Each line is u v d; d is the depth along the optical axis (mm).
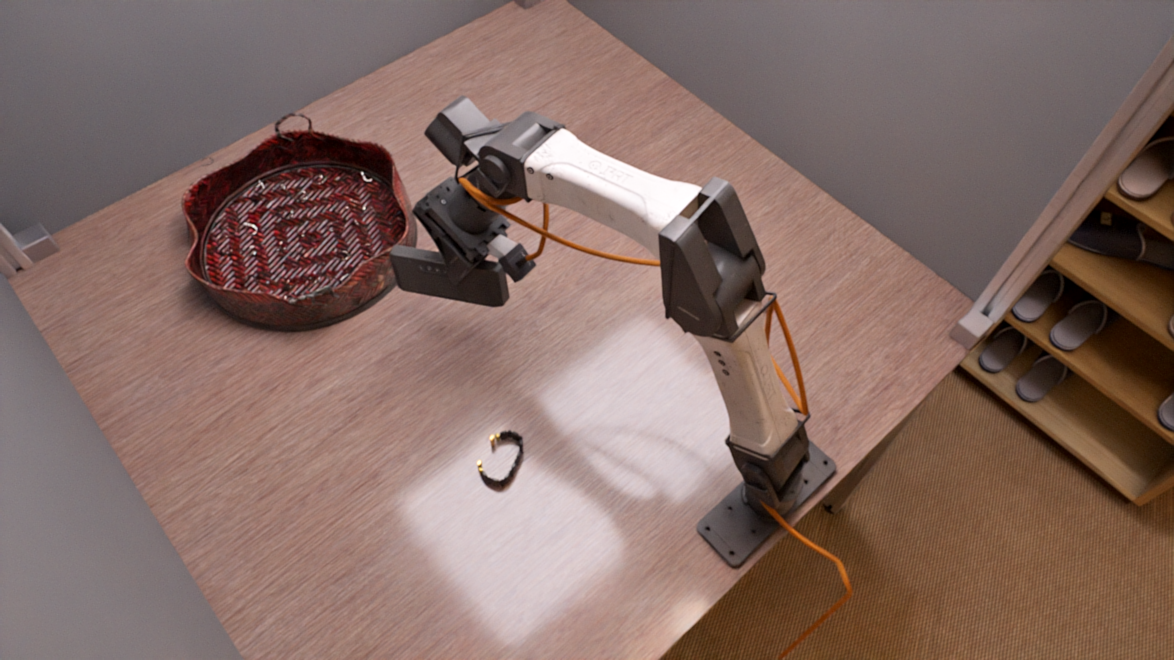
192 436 1070
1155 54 840
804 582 1762
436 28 1498
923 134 1119
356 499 1028
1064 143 970
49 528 608
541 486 1044
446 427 1086
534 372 1135
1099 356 1760
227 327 1162
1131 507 1875
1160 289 1606
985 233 1133
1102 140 892
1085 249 1651
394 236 1254
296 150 1303
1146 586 1776
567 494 1039
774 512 963
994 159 1056
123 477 993
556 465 1060
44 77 1088
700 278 735
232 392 1106
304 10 1288
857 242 1277
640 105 1434
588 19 1560
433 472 1051
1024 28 929
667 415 1104
